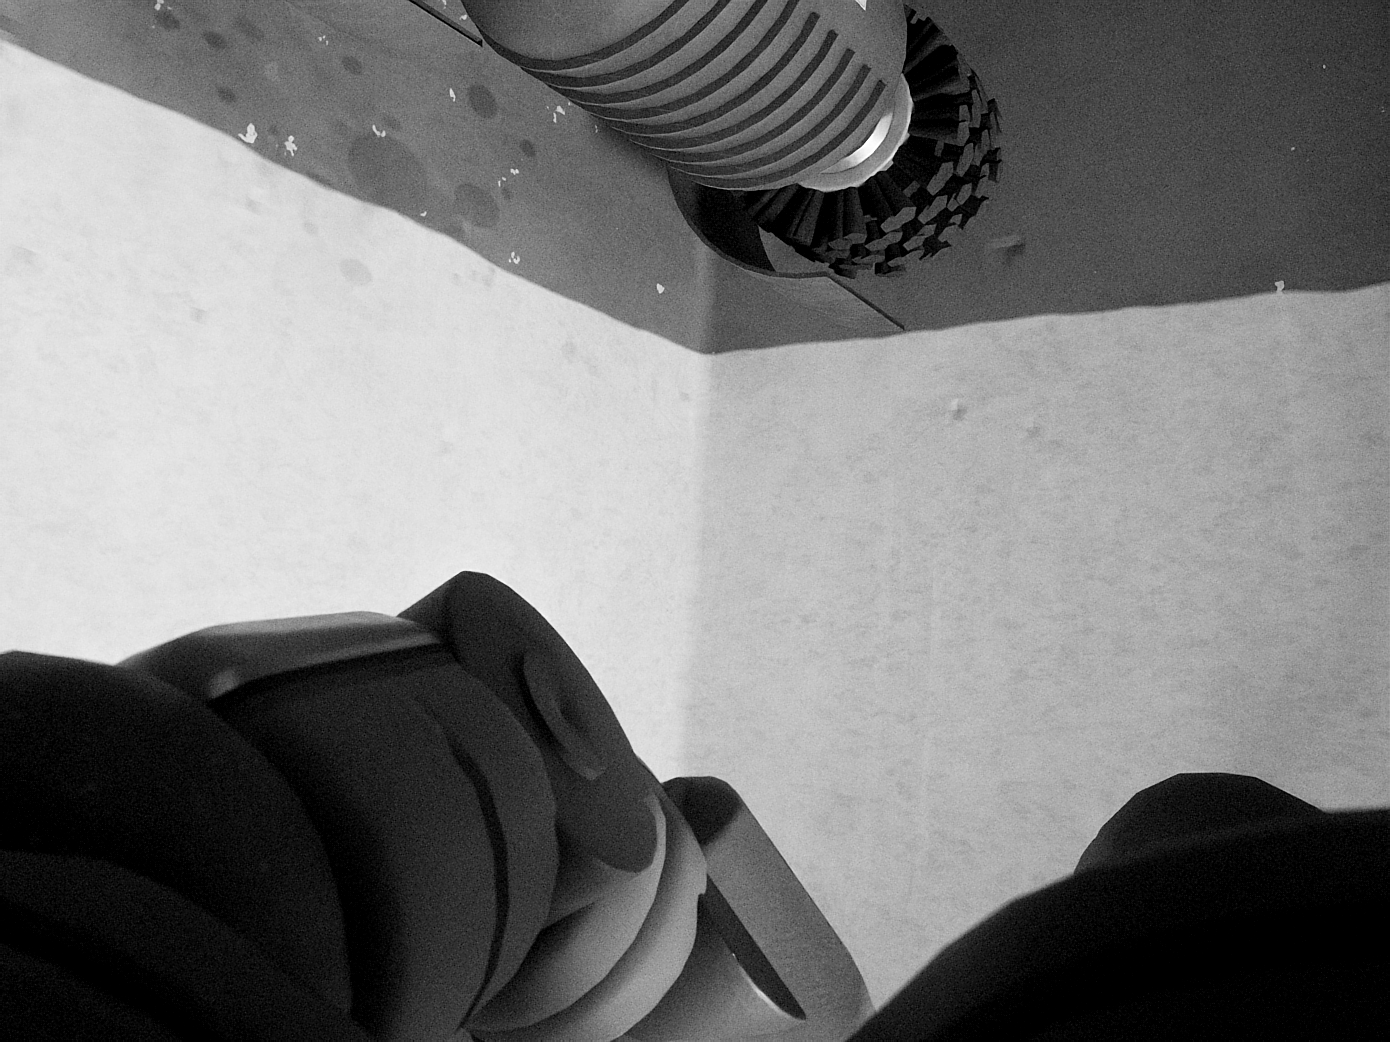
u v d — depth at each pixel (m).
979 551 0.536
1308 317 0.449
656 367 0.670
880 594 0.569
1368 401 0.421
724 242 0.566
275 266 0.480
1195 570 0.456
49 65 0.418
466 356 0.554
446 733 0.054
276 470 0.464
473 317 0.562
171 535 0.425
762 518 0.636
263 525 0.455
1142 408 0.497
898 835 0.516
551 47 0.382
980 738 0.504
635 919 0.066
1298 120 0.474
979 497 0.546
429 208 0.551
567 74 0.403
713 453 0.674
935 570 0.551
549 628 0.079
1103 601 0.483
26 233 0.402
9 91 0.405
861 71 0.415
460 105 0.579
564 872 0.060
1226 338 0.475
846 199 0.508
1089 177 0.549
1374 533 0.405
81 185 0.420
